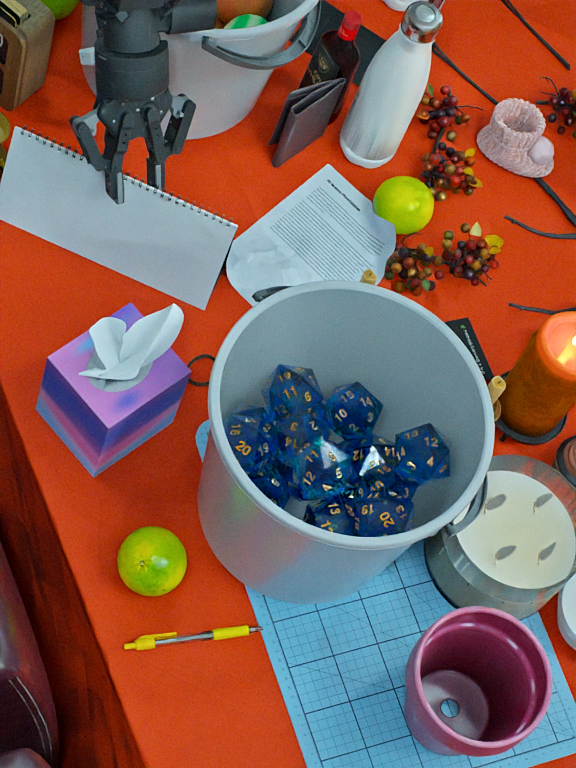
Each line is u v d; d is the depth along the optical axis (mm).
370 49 2267
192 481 1958
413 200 2103
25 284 2019
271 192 2144
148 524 1924
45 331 1999
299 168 2168
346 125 2151
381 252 2132
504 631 1846
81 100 2143
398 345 1869
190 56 1974
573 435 2087
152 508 1934
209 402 1727
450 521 1741
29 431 1941
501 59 2310
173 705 1843
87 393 1844
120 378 1819
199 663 1869
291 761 1844
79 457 1933
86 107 2140
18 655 1619
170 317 1833
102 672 1872
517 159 2203
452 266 2131
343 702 1882
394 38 2018
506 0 2342
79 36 2183
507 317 2139
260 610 1907
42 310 2009
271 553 1793
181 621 1885
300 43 2034
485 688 1902
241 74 2031
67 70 2158
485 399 1791
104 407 1841
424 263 2112
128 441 1919
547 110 2289
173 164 2132
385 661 1912
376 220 2131
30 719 1760
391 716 1886
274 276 2093
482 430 1785
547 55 2329
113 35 1842
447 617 1808
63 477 1926
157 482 1948
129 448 1944
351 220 2151
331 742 1860
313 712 1870
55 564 1937
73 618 1925
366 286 1819
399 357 1881
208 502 1859
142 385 1861
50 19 2020
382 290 1821
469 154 2178
